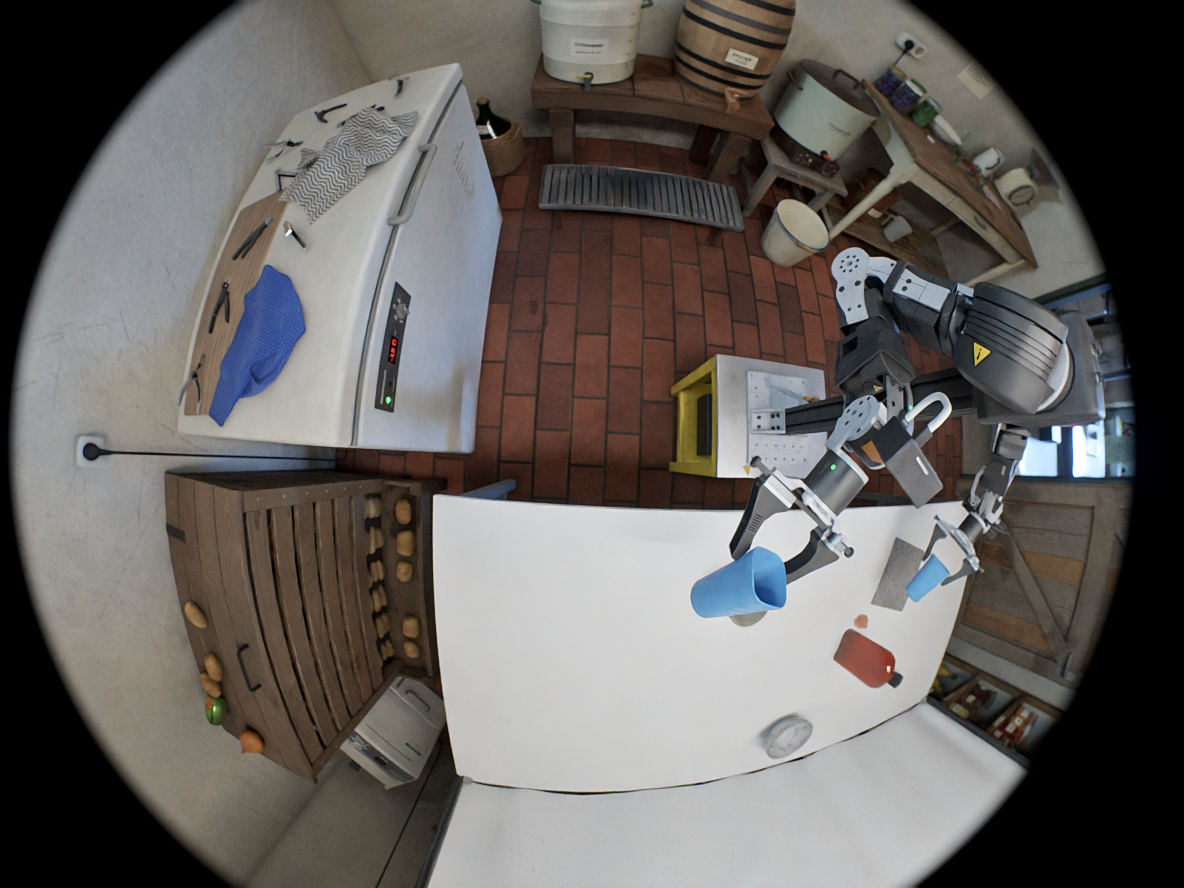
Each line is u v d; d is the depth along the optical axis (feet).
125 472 1.057
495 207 3.775
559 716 1.881
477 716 1.880
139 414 1.186
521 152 4.042
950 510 1.917
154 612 1.125
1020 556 2.232
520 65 2.807
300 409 1.453
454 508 1.935
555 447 4.250
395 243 1.767
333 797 2.202
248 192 1.529
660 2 1.587
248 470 2.565
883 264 0.816
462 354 3.396
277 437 1.453
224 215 1.565
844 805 1.095
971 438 4.240
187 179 0.993
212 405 1.436
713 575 1.127
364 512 3.295
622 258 4.340
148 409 1.275
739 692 1.881
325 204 1.495
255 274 1.475
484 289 3.903
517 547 1.926
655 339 4.297
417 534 3.449
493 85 3.171
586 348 4.293
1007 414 0.533
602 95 2.533
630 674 1.894
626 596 1.914
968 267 3.281
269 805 1.343
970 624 2.958
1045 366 0.280
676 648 1.900
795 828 1.067
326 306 1.473
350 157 1.451
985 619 2.642
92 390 0.730
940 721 1.399
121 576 0.893
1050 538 1.697
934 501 2.536
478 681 1.892
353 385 1.575
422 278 2.231
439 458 4.248
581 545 1.926
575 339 4.298
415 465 4.245
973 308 0.465
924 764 1.039
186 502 1.418
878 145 2.681
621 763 1.860
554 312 4.311
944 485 4.208
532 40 2.344
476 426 4.261
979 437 4.240
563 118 2.903
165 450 1.478
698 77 2.139
